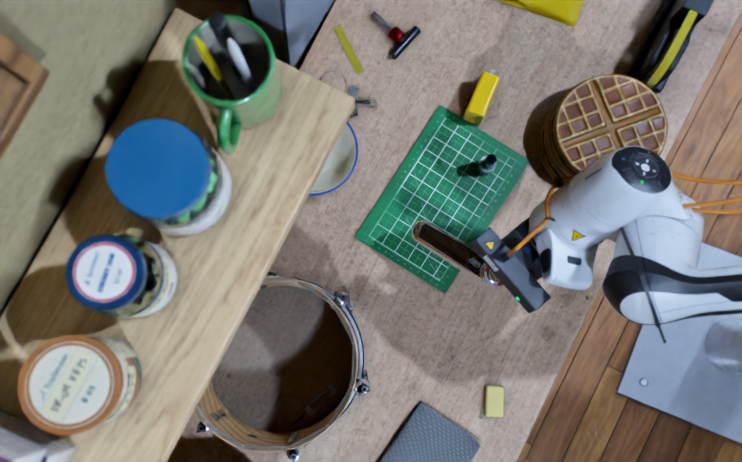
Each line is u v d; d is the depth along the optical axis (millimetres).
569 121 1328
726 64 2255
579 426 2161
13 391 787
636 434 2159
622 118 1328
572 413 2164
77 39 686
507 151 1395
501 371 1362
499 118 1405
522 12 1423
